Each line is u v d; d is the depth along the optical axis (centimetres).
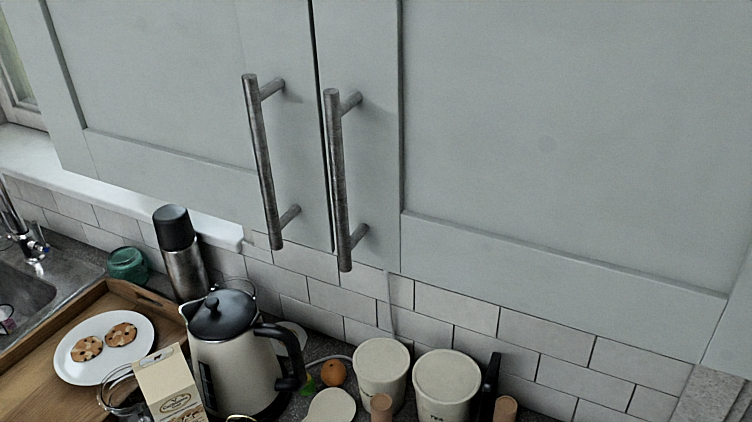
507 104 40.7
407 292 101.5
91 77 60.6
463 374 96.9
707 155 36.2
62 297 131.4
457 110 42.8
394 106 44.2
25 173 140.6
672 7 32.7
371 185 49.6
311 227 56.0
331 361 108.1
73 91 63.0
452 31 39.7
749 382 80.5
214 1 47.7
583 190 41.6
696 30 32.7
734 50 32.3
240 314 94.8
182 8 49.7
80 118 64.7
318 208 54.2
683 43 33.4
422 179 47.8
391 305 105.4
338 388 106.2
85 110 64.3
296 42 45.2
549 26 36.5
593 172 40.5
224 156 57.5
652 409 90.2
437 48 40.9
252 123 45.9
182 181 61.6
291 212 54.2
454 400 92.7
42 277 137.4
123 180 66.8
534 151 41.7
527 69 38.7
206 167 58.5
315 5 42.6
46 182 137.2
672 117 36.0
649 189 39.2
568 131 39.7
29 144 153.2
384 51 42.0
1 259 143.5
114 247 141.7
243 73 50.5
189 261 115.8
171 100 56.7
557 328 90.2
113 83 59.4
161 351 83.5
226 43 49.5
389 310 103.4
